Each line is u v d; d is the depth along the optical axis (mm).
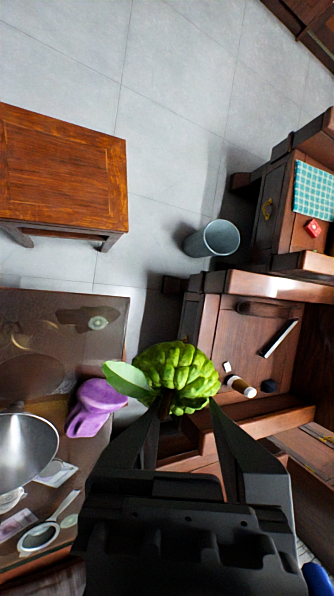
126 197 561
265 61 1196
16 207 461
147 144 955
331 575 875
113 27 847
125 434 117
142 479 86
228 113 1125
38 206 478
